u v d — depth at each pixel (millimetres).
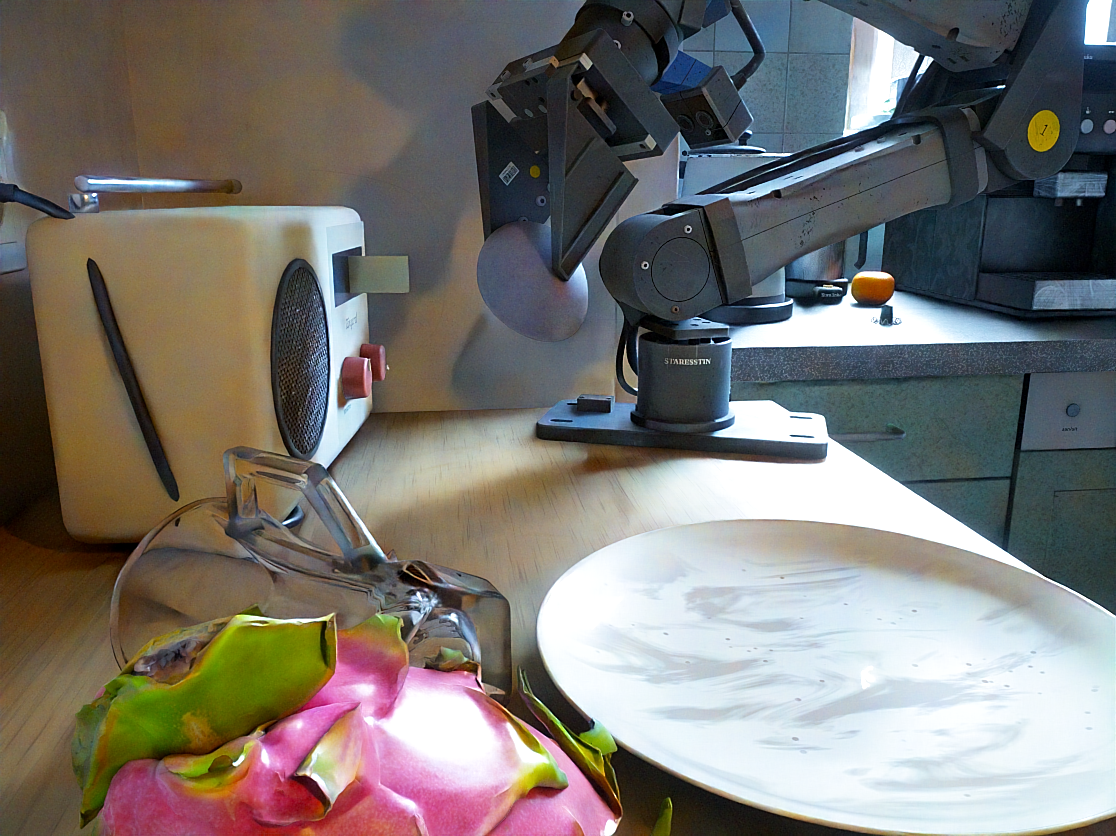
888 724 270
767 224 557
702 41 1492
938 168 586
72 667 312
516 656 320
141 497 387
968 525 1126
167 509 389
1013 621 324
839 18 1513
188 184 480
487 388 755
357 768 129
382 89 687
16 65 483
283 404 406
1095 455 1126
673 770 225
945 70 631
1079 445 1119
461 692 158
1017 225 1262
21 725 279
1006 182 605
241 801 117
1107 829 235
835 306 1323
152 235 362
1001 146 578
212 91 671
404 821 129
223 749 120
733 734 263
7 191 361
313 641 131
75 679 305
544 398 763
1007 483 1119
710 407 574
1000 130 574
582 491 492
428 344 739
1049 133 588
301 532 434
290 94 679
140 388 376
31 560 401
